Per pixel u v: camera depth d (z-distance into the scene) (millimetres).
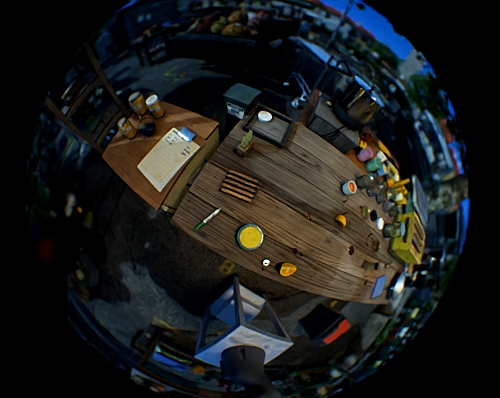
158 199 530
